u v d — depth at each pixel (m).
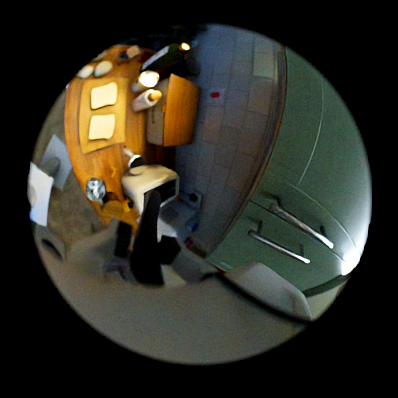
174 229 0.552
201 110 0.383
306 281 0.111
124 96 0.168
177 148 0.598
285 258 0.158
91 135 0.152
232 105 0.298
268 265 0.205
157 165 0.490
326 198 0.066
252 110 0.266
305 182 0.090
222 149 0.440
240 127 0.338
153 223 0.080
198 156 0.539
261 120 0.270
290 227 0.124
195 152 0.537
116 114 0.196
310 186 0.085
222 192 0.562
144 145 0.406
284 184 0.110
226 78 0.220
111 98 0.128
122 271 0.894
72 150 0.112
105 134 0.201
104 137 0.203
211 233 0.823
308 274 0.106
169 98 0.230
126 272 0.910
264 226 0.160
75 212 0.522
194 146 0.520
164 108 0.247
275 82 0.123
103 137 0.200
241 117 0.310
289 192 0.108
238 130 0.350
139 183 0.333
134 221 0.558
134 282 0.985
